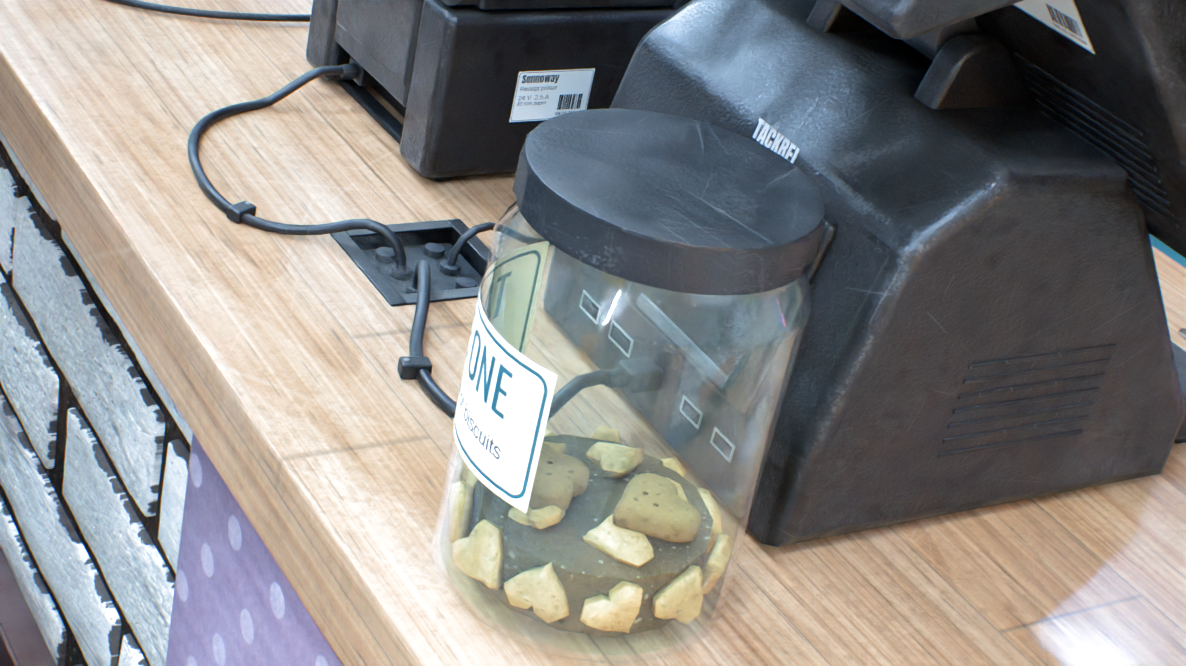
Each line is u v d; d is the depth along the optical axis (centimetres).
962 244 69.0
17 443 118.7
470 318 85.3
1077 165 70.9
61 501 113.4
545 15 94.3
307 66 106.5
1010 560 76.9
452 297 86.4
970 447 75.7
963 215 68.5
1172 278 105.1
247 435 75.5
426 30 93.4
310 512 70.9
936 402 73.1
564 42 95.6
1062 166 70.5
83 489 108.0
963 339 71.9
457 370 81.1
